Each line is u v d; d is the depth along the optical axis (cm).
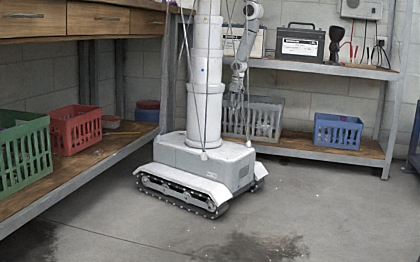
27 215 104.0
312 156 201.6
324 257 121.3
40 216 138.0
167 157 165.5
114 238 127.9
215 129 158.8
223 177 148.7
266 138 214.5
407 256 120.0
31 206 106.9
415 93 216.2
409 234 135.3
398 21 207.8
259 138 215.7
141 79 266.8
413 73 213.4
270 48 235.5
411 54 210.7
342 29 189.5
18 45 163.3
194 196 152.1
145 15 165.4
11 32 87.3
